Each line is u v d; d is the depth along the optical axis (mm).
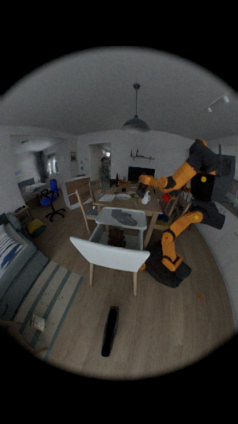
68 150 2414
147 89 436
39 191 2442
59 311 415
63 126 1446
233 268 429
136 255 291
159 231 1634
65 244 1255
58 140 2426
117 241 554
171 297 618
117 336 297
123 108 1036
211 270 753
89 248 332
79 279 813
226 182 235
